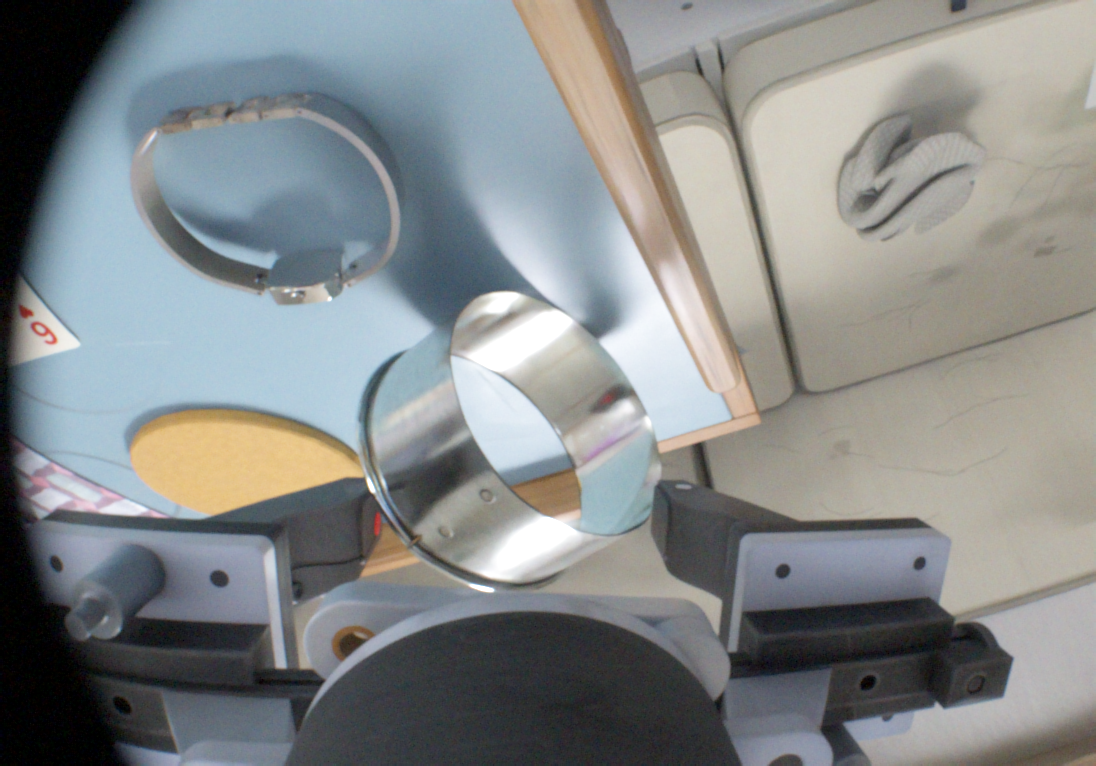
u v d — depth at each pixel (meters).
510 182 0.148
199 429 0.197
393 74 0.119
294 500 0.128
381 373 0.162
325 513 0.126
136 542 0.076
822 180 0.500
